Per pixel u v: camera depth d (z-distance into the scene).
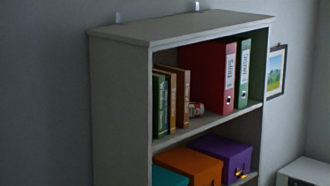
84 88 2.043
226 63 2.181
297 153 3.613
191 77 2.325
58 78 1.939
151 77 1.819
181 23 2.105
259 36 2.380
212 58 2.218
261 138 2.497
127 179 2.005
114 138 2.006
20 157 1.885
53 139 1.981
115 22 2.093
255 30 2.388
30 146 1.908
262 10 2.892
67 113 2.006
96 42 1.957
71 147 2.057
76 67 1.992
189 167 2.246
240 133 2.574
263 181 3.324
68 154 2.053
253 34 2.400
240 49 2.244
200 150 2.453
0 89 1.766
